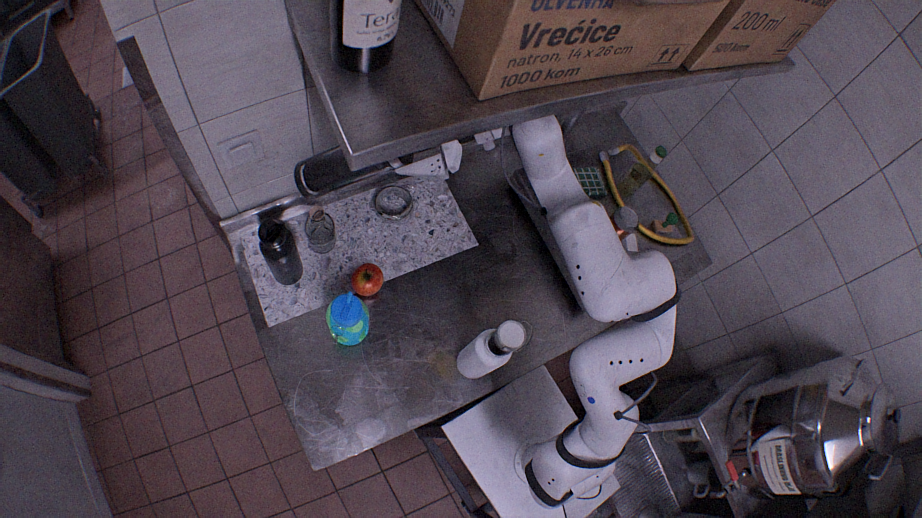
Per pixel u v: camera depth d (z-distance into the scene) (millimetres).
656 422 1200
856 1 584
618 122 1402
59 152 1441
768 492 854
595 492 1036
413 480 1656
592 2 396
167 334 1631
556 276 1134
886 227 725
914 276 672
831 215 871
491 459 1022
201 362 1631
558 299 1111
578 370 604
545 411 1095
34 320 1214
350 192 1098
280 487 1525
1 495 618
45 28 1079
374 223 1079
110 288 1623
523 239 1153
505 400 1086
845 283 879
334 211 1068
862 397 690
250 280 960
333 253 1029
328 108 458
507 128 711
